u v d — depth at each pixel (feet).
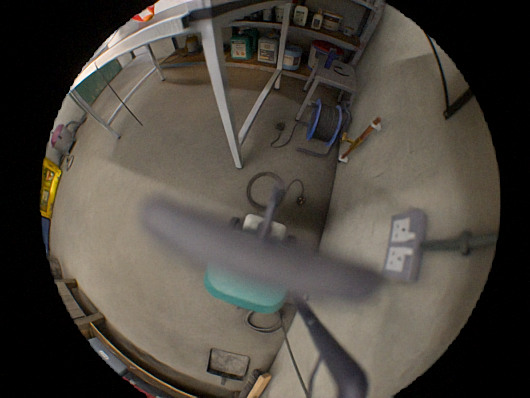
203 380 1.838
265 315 2.445
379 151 1.629
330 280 0.180
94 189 2.683
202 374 1.902
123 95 3.562
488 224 0.221
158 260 2.519
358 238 1.637
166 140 3.120
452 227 0.510
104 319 1.812
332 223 2.565
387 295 0.867
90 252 2.277
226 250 0.182
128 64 4.326
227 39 3.519
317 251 0.212
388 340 0.601
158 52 3.817
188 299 2.400
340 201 2.517
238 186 2.968
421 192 0.862
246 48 3.071
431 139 0.774
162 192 2.837
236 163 2.816
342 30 2.365
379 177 1.538
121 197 2.726
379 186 1.502
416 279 0.649
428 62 0.567
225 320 2.363
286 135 3.302
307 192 3.029
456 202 0.509
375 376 0.444
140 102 3.434
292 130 3.347
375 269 0.213
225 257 0.181
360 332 0.908
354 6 1.371
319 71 2.232
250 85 3.665
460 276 0.338
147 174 2.901
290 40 3.273
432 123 0.745
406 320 0.572
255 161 3.107
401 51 0.974
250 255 0.184
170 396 0.960
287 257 0.190
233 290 1.019
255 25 2.153
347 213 2.131
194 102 3.432
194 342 2.155
